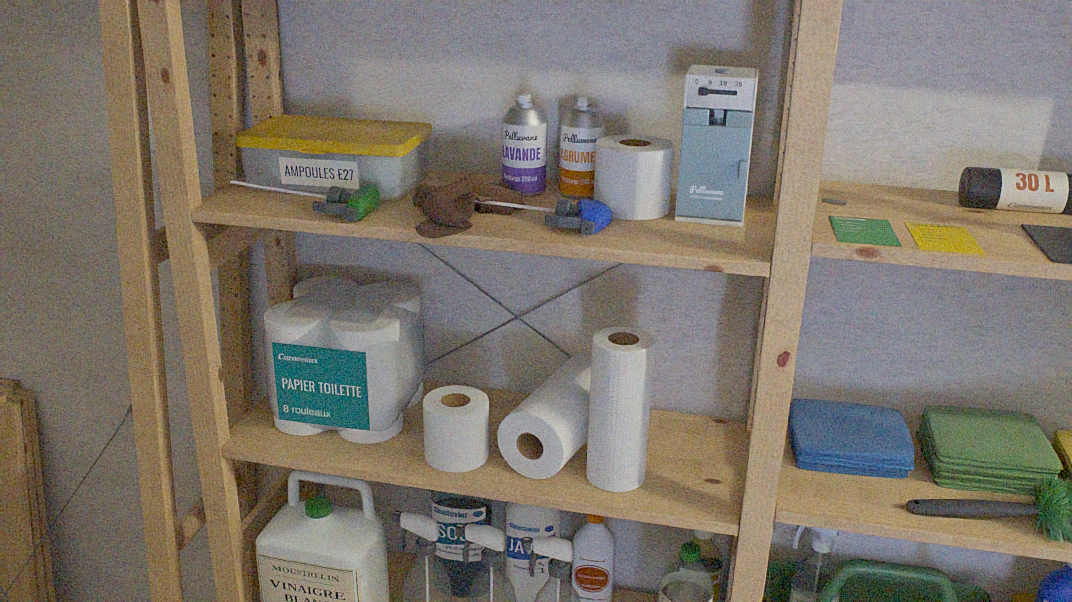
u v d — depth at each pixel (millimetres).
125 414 1909
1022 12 1278
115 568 2083
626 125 1462
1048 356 1442
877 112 1370
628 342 1362
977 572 1604
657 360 1595
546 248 1229
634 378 1316
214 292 1750
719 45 1387
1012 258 1107
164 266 1754
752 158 1436
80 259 1793
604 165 1308
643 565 1754
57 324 1865
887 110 1366
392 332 1450
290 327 1440
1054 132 1324
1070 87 1298
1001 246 1147
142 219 1357
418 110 1529
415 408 1604
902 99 1356
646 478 1420
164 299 1782
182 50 1272
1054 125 1321
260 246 1691
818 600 1492
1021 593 1553
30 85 1678
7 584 1977
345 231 1286
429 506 1817
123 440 1937
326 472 1446
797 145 1108
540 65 1458
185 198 1325
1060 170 1341
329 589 1535
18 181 1761
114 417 1919
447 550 1700
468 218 1275
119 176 1337
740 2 1358
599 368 1326
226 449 1475
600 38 1422
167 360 1834
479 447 1427
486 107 1502
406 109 1533
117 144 1319
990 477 1328
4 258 1835
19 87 1685
